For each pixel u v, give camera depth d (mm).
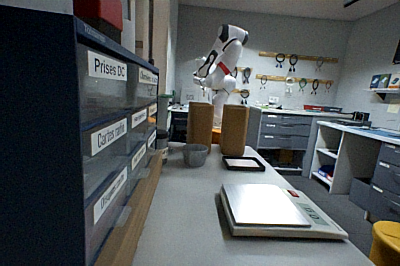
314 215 318
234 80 1419
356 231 1645
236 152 627
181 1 2507
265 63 2810
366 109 2465
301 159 2688
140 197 264
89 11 199
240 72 2814
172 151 615
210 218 315
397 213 1548
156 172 383
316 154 2549
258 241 274
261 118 2456
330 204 2019
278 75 2856
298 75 2874
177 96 2827
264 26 2708
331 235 283
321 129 2483
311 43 2793
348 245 283
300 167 2699
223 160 562
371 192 1747
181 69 2755
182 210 330
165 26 1626
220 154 638
